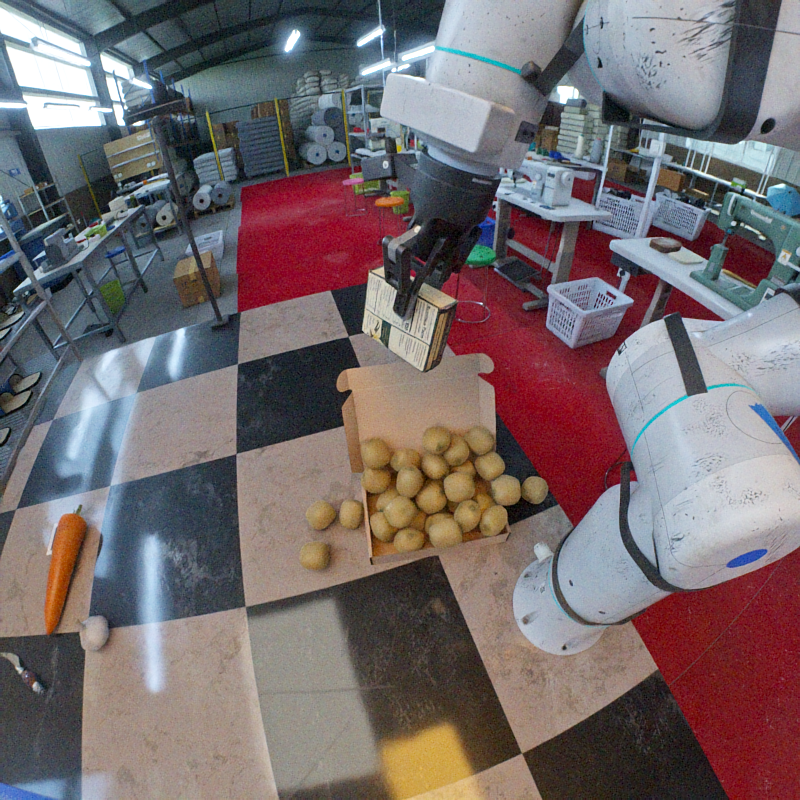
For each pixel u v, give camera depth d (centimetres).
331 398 81.3
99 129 654.9
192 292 279.8
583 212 190.1
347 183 410.6
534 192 206.7
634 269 147.4
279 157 774.0
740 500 14.1
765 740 56.2
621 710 33.4
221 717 36.3
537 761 30.9
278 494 63.6
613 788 26.2
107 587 49.1
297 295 279.9
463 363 58.2
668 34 7.1
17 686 33.4
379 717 37.2
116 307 308.5
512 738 33.6
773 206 437.4
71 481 66.0
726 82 7.1
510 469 64.8
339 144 805.4
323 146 850.8
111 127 712.5
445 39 17.7
